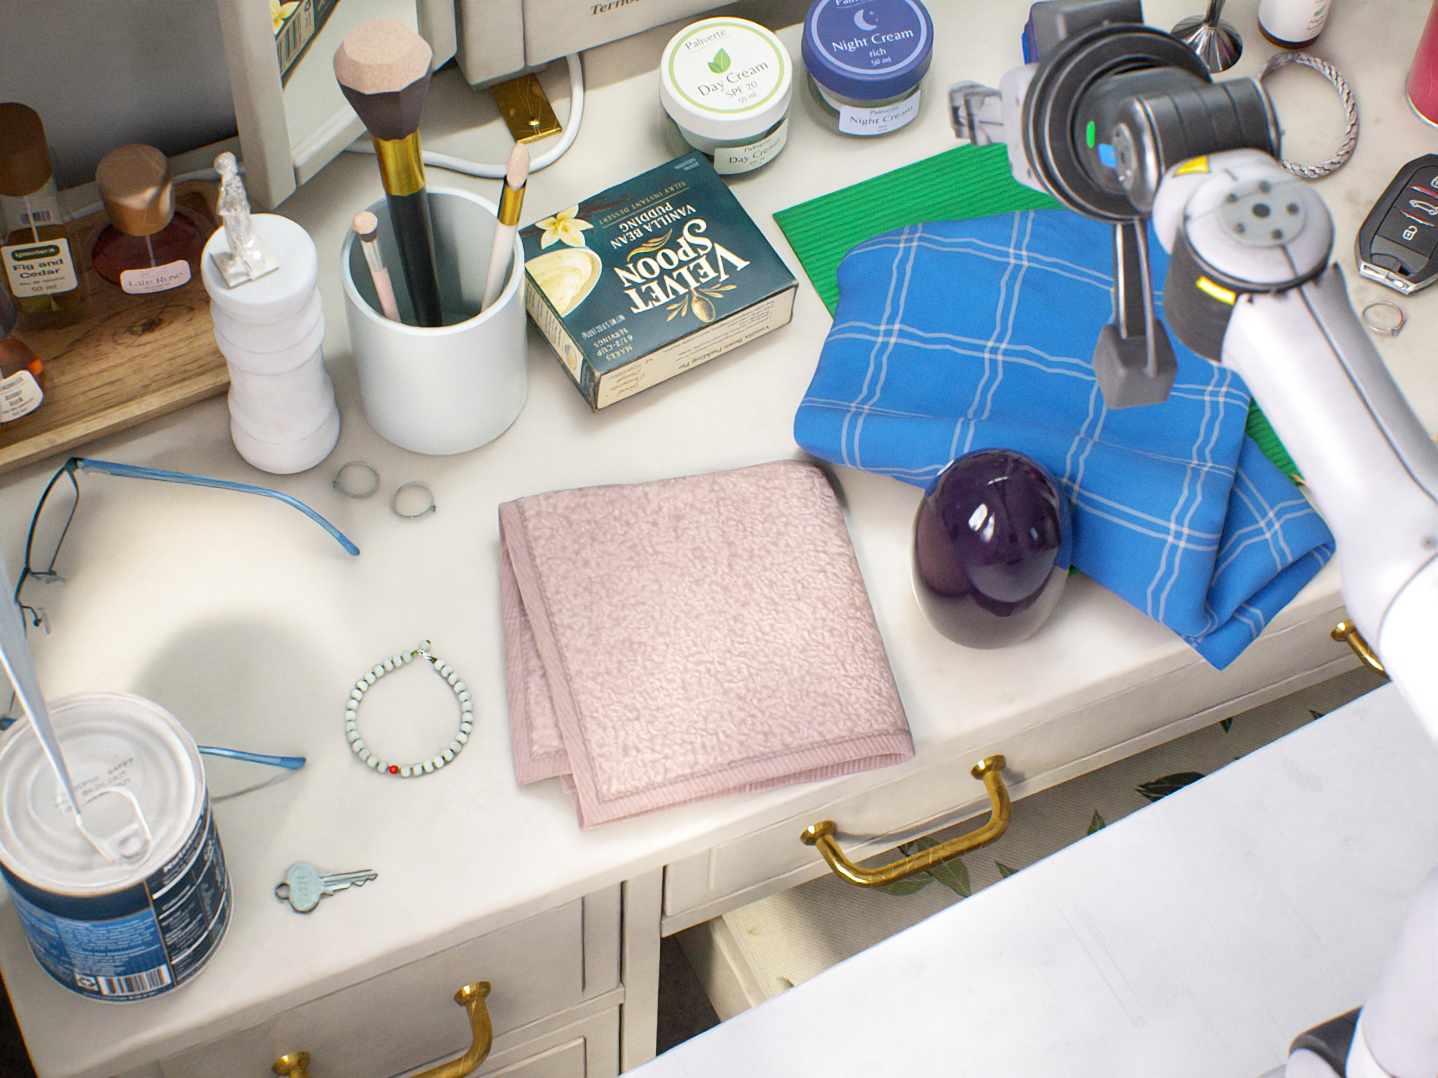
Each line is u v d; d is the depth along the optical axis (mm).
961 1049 1353
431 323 1436
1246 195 985
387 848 1346
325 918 1329
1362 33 1589
